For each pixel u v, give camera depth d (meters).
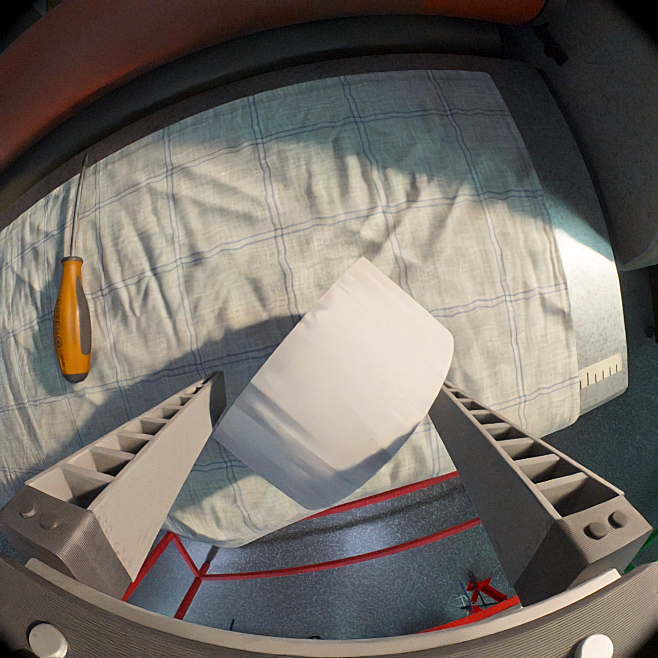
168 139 0.200
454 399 0.097
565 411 0.198
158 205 0.202
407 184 0.196
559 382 0.198
